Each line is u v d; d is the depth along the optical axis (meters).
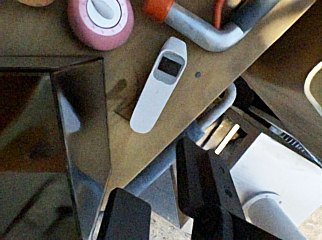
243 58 0.285
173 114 0.311
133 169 0.344
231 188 0.080
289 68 0.349
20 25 0.257
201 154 0.091
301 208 0.579
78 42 0.268
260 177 0.530
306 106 0.348
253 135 0.503
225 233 0.053
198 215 0.063
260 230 0.051
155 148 0.331
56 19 0.256
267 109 1.192
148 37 0.269
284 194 0.556
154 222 1.543
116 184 0.354
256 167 0.518
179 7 0.234
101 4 0.214
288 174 0.531
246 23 0.240
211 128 1.275
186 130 0.377
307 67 0.309
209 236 0.058
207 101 0.306
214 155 0.090
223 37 0.246
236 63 0.287
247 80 0.601
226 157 1.360
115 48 0.265
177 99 0.303
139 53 0.276
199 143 1.312
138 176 0.412
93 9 0.219
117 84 0.290
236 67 0.289
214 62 0.285
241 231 0.055
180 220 0.610
